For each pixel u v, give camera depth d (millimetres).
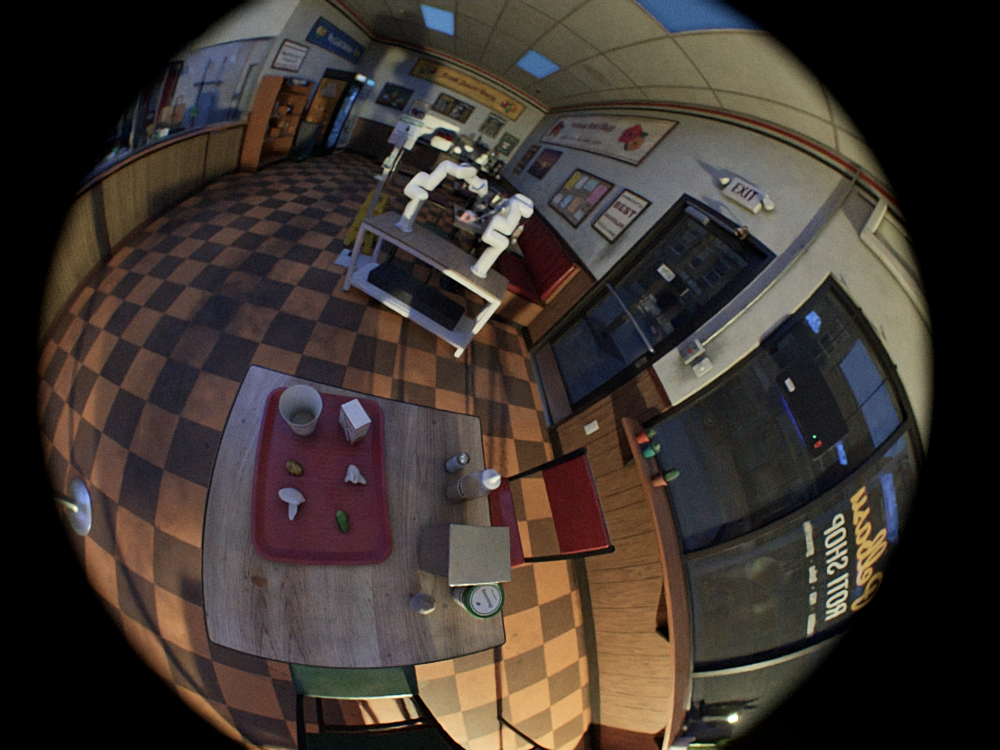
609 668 743
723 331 999
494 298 1572
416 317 1820
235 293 1169
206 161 982
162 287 742
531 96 3479
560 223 2596
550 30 854
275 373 512
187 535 420
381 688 299
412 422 667
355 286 1701
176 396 672
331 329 1514
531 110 3812
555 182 2882
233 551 246
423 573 444
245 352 1069
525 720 469
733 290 948
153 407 538
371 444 566
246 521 302
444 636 358
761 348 804
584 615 1145
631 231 1686
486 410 1856
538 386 2366
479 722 423
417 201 1335
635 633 798
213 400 829
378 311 1837
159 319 690
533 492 1638
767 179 576
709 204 1042
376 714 315
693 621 601
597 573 1243
